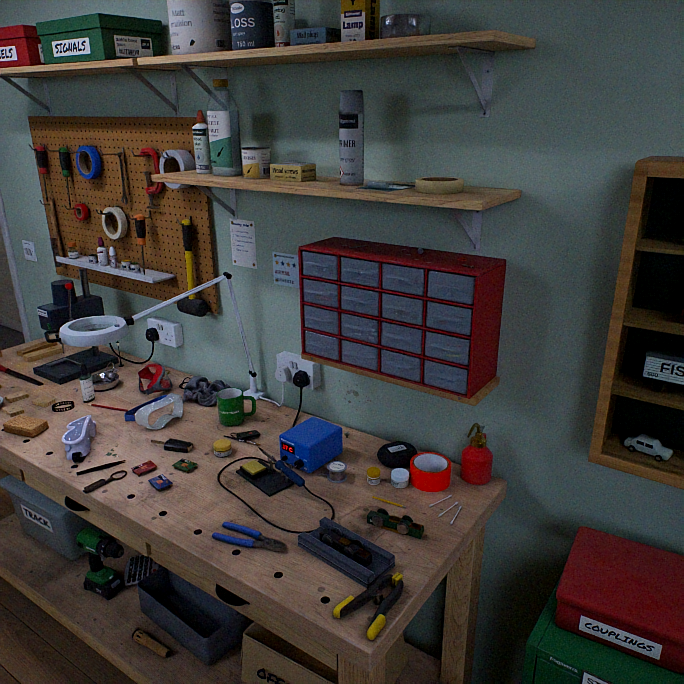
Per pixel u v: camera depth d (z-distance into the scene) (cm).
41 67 188.7
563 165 130.2
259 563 129.6
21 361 234.7
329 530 134.1
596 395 141.1
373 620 112.2
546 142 130.8
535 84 128.6
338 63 153.8
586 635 122.6
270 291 191.4
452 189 131.3
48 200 244.5
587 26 120.0
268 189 150.9
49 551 231.5
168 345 224.6
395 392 174.8
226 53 145.8
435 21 136.7
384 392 177.1
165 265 214.3
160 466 165.0
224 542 135.9
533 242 138.8
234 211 189.8
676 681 114.0
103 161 216.8
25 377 218.7
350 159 144.1
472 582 162.0
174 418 190.4
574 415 145.6
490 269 136.6
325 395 191.2
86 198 229.3
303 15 155.5
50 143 232.0
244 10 146.2
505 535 167.6
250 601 125.4
